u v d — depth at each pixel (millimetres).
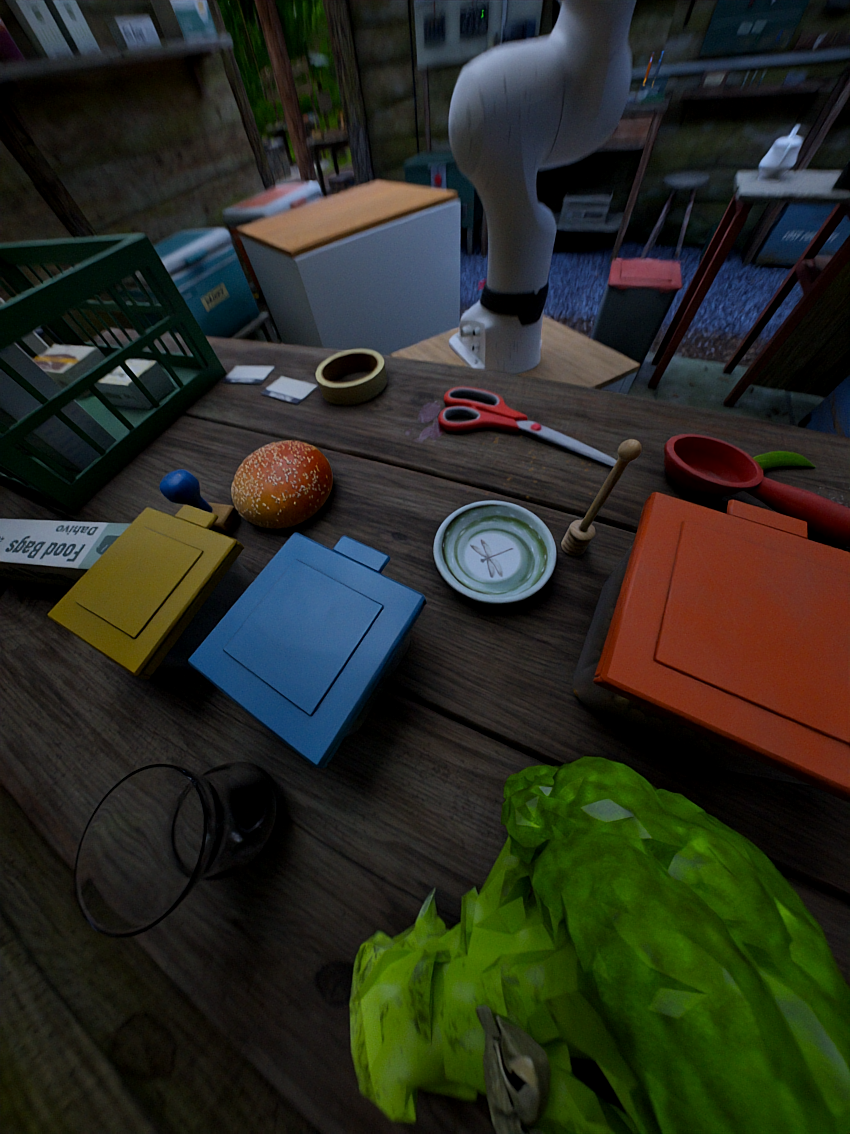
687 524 168
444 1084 109
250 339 2129
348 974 160
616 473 193
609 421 341
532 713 213
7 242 1109
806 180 1032
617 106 380
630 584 157
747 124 1957
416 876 178
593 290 2294
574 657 228
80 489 367
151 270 358
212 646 191
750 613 141
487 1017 96
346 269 1153
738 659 132
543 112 363
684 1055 54
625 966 65
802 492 238
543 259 501
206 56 1290
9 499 403
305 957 165
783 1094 50
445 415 359
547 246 488
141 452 415
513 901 124
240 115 1594
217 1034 179
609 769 114
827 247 2018
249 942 170
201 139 1498
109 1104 129
